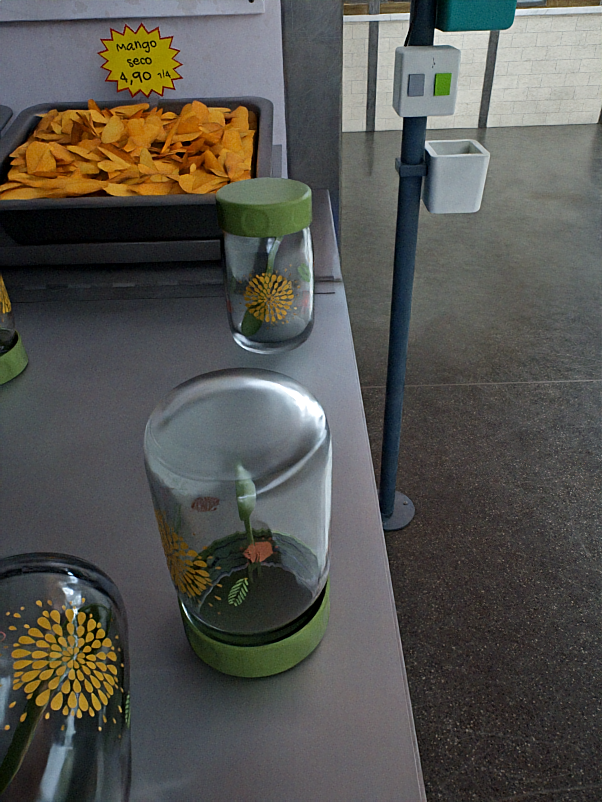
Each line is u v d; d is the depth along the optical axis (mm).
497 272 2808
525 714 1153
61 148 670
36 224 651
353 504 364
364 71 5054
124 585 321
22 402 463
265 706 266
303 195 445
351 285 2739
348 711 263
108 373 493
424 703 1175
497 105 5216
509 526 1538
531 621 1315
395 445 1445
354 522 352
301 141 857
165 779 243
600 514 1563
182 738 256
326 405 448
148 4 745
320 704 266
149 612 307
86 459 406
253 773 244
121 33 731
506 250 3021
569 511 1574
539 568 1429
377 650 286
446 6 895
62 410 452
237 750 251
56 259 656
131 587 319
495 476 1690
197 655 286
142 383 479
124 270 665
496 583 1398
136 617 304
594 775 1063
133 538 347
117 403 458
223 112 779
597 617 1318
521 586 1389
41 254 651
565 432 1839
